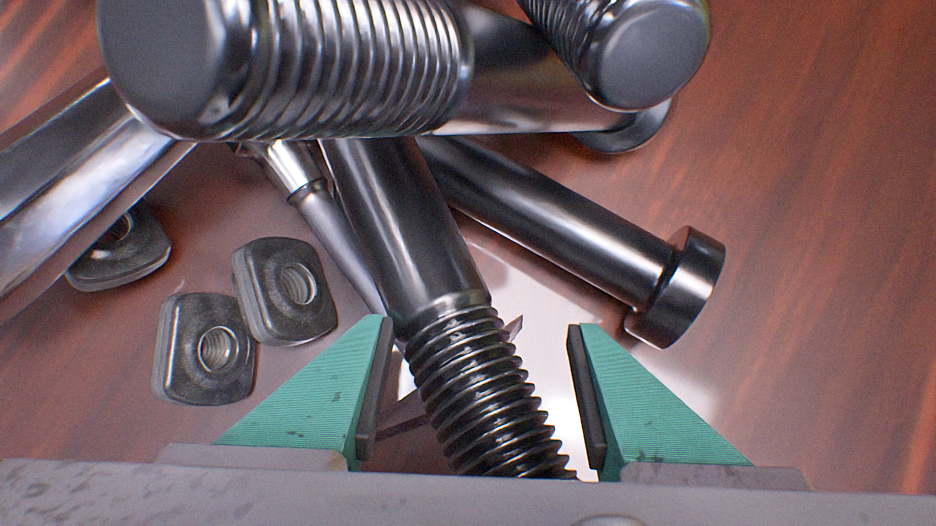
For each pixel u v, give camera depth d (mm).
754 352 178
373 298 149
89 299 167
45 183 122
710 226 185
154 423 162
